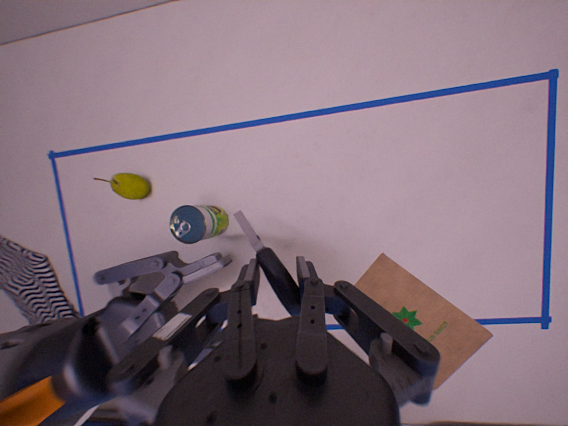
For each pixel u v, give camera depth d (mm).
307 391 63
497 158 372
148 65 436
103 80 452
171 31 423
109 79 450
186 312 101
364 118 393
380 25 374
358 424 55
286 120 412
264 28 399
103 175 476
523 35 349
